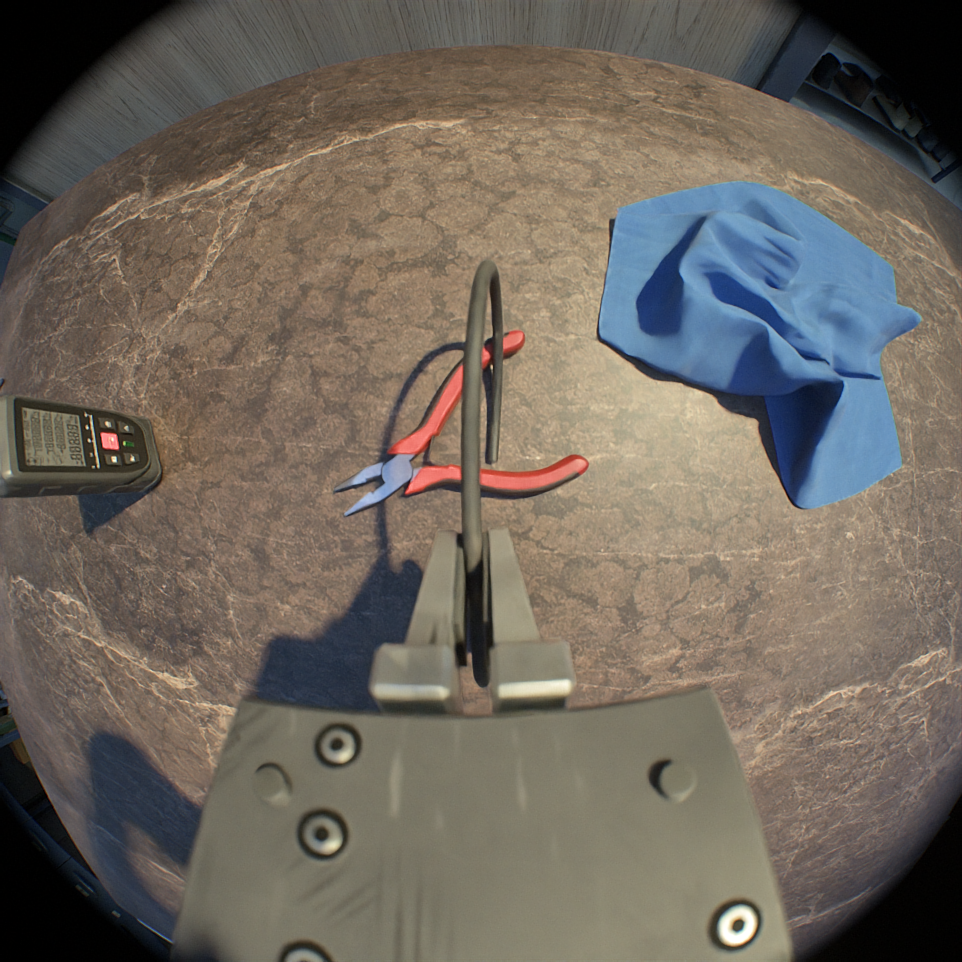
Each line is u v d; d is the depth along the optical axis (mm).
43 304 220
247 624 203
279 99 198
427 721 55
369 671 198
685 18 163
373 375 195
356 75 193
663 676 188
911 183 159
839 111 911
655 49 213
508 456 191
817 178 171
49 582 221
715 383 175
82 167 258
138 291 207
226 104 201
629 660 189
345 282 195
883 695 175
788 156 173
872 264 169
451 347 192
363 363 195
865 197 167
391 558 196
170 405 205
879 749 174
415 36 225
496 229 189
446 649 72
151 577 208
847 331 157
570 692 65
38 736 239
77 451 138
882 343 163
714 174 179
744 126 175
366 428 196
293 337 198
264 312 199
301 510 199
